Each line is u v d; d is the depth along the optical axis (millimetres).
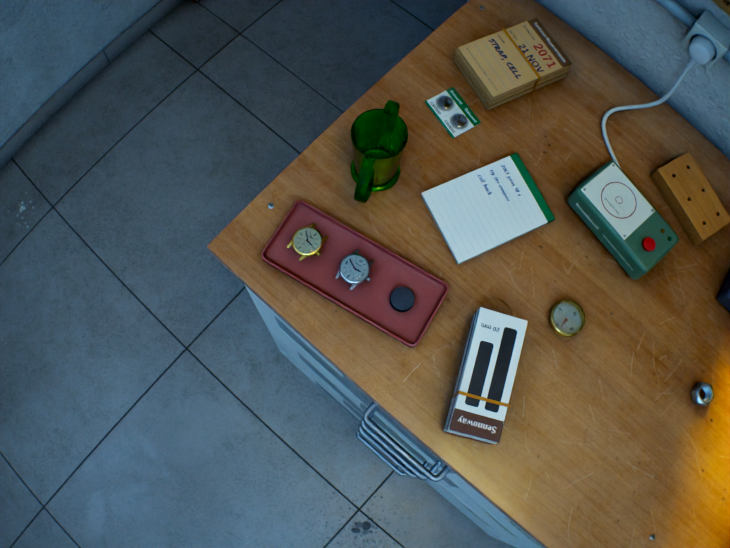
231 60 1900
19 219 1728
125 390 1610
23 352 1620
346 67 1908
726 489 758
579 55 934
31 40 1527
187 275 1705
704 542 736
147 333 1656
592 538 737
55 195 1753
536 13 953
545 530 739
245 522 1534
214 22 1941
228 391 1625
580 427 777
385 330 789
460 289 820
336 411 1624
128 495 1534
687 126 911
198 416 1603
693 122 919
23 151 1790
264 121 1844
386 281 815
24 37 1494
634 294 829
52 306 1661
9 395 1584
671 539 738
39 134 1808
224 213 1759
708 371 804
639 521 744
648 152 892
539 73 876
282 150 1820
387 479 1582
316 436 1604
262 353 1656
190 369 1635
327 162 861
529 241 843
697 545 735
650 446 773
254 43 1922
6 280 1674
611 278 834
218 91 1867
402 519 1555
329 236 828
